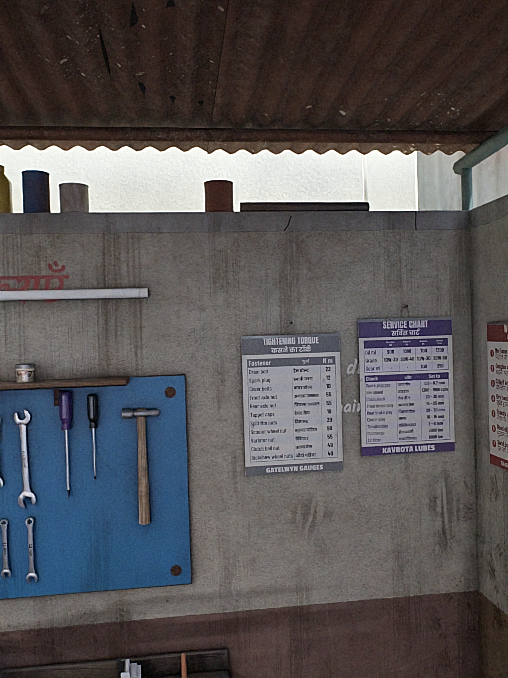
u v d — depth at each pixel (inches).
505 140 67.04
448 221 74.75
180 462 70.34
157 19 47.74
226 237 71.38
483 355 72.66
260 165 82.46
